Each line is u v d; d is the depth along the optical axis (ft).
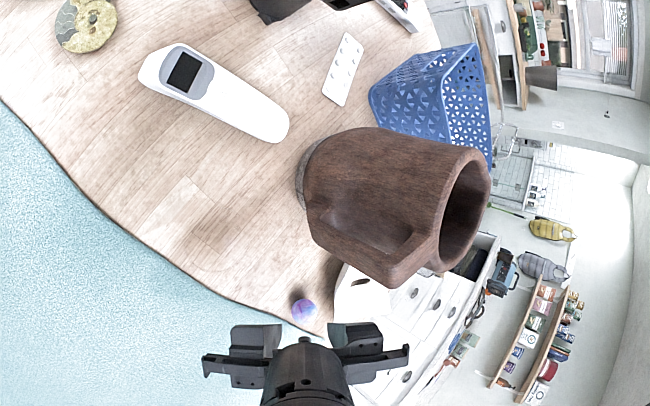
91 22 0.318
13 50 0.194
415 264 0.458
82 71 0.372
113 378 0.553
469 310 4.709
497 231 7.067
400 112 0.933
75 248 0.456
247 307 0.884
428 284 5.689
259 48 0.670
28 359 0.320
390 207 0.554
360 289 1.317
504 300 5.573
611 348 2.451
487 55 3.390
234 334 0.574
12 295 0.305
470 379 4.721
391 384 4.443
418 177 0.512
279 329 0.755
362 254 0.482
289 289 1.008
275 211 0.873
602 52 2.183
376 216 0.594
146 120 0.533
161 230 0.633
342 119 0.958
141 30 0.437
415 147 0.567
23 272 0.338
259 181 0.804
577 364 2.999
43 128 0.340
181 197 0.653
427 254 0.477
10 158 0.277
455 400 4.545
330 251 0.600
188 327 0.736
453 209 0.720
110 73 0.427
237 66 0.648
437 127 0.841
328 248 0.601
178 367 0.732
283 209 0.892
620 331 2.471
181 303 0.702
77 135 0.415
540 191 6.735
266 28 0.659
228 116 0.582
